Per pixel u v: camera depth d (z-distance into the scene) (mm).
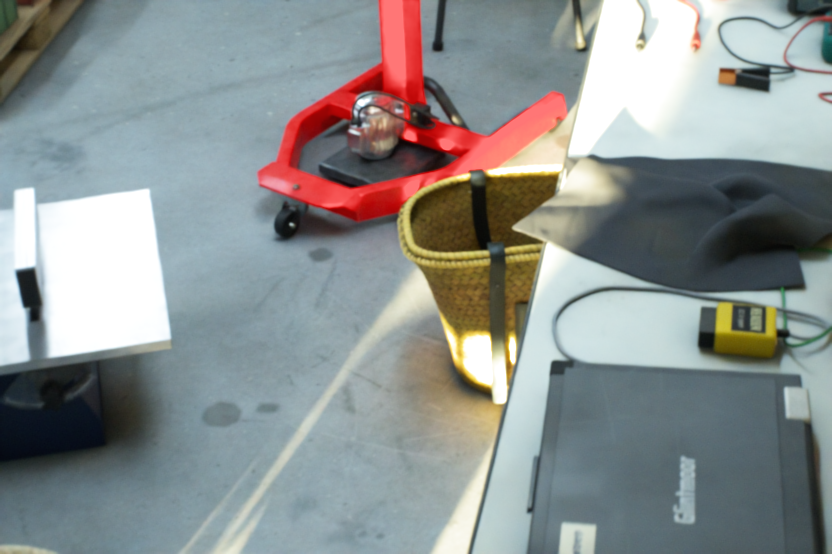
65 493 2480
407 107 3276
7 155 3450
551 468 1129
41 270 2620
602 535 1066
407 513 2412
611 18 1862
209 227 3154
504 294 2487
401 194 3109
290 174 3136
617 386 1206
